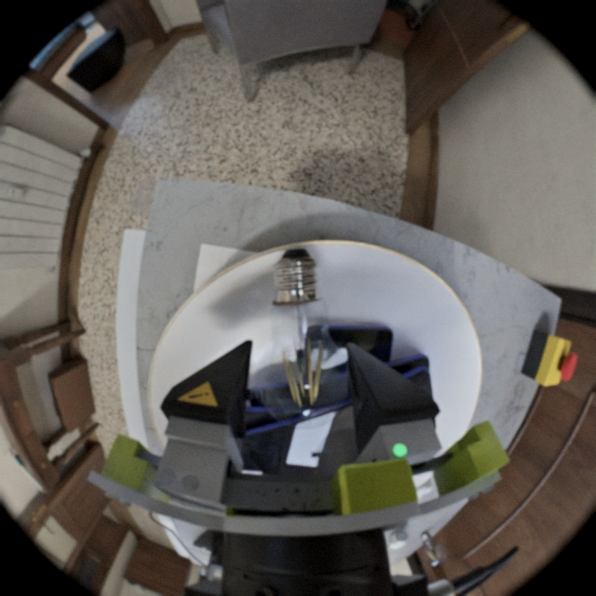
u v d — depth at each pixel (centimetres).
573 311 24.7
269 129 92.1
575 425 16.1
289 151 94.6
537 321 21.2
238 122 90.3
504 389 22.2
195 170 92.9
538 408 29.1
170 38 69.3
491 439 5.8
